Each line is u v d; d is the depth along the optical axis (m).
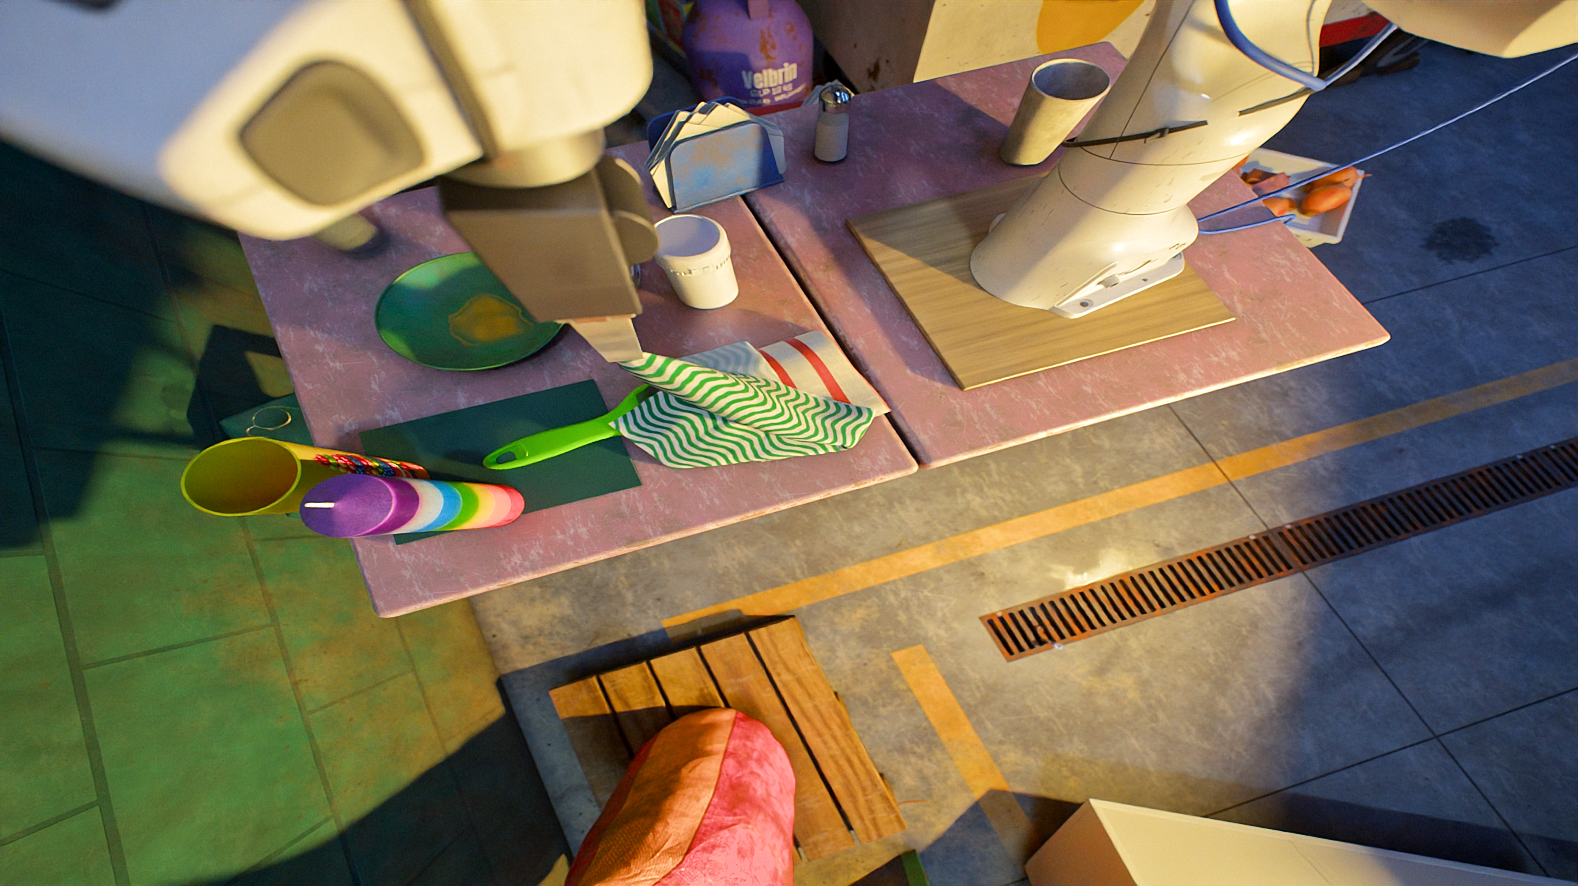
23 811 0.441
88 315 0.705
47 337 0.647
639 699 0.962
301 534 0.822
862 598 1.105
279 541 0.782
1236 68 0.253
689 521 0.439
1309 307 0.495
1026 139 0.494
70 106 0.067
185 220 0.949
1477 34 0.185
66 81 0.066
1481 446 1.202
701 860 0.544
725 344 0.481
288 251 0.503
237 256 1.020
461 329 0.480
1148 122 0.281
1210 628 1.095
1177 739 1.041
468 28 0.079
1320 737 1.043
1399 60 1.437
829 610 1.099
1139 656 1.080
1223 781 1.022
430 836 0.751
